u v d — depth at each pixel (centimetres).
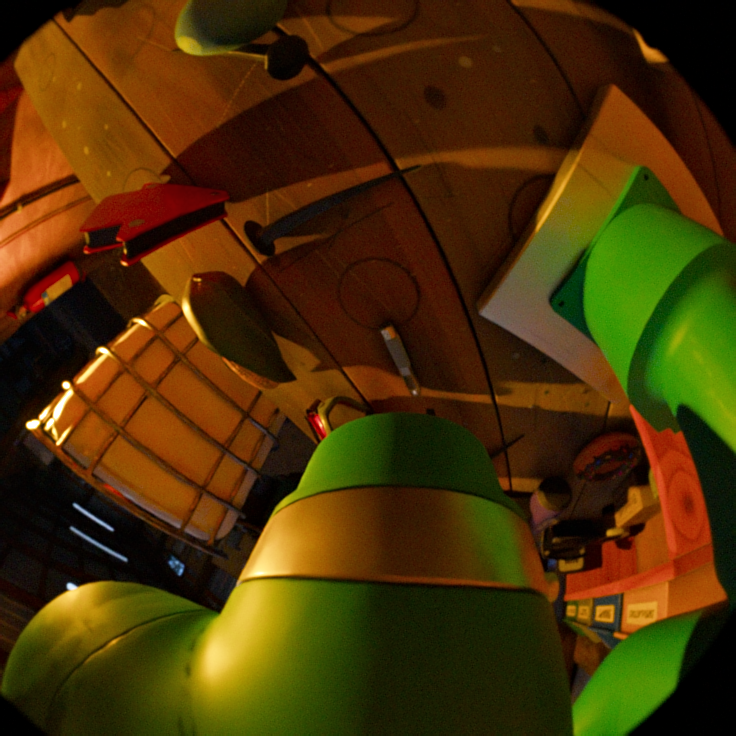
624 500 24.9
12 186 25.2
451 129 10.3
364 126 11.7
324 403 30.0
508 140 9.5
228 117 12.2
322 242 18.6
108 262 144.9
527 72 5.4
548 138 8.2
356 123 11.6
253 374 24.4
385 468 6.9
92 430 69.6
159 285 149.1
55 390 236.3
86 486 496.9
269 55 6.8
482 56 5.7
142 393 88.9
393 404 29.8
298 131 12.6
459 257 16.4
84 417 67.2
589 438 23.7
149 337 96.1
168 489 86.7
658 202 5.4
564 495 27.6
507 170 10.9
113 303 179.4
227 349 21.8
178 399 100.9
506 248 14.6
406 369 24.2
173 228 12.9
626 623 8.7
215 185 16.6
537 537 53.9
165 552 437.1
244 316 21.3
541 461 29.6
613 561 36.1
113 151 14.1
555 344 16.3
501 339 19.8
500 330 19.2
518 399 23.6
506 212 12.9
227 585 305.5
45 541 204.6
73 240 84.5
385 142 12.2
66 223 69.0
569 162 8.1
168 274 25.0
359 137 12.3
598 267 9.9
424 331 21.8
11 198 28.3
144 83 8.9
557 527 42.5
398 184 14.0
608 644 12.1
